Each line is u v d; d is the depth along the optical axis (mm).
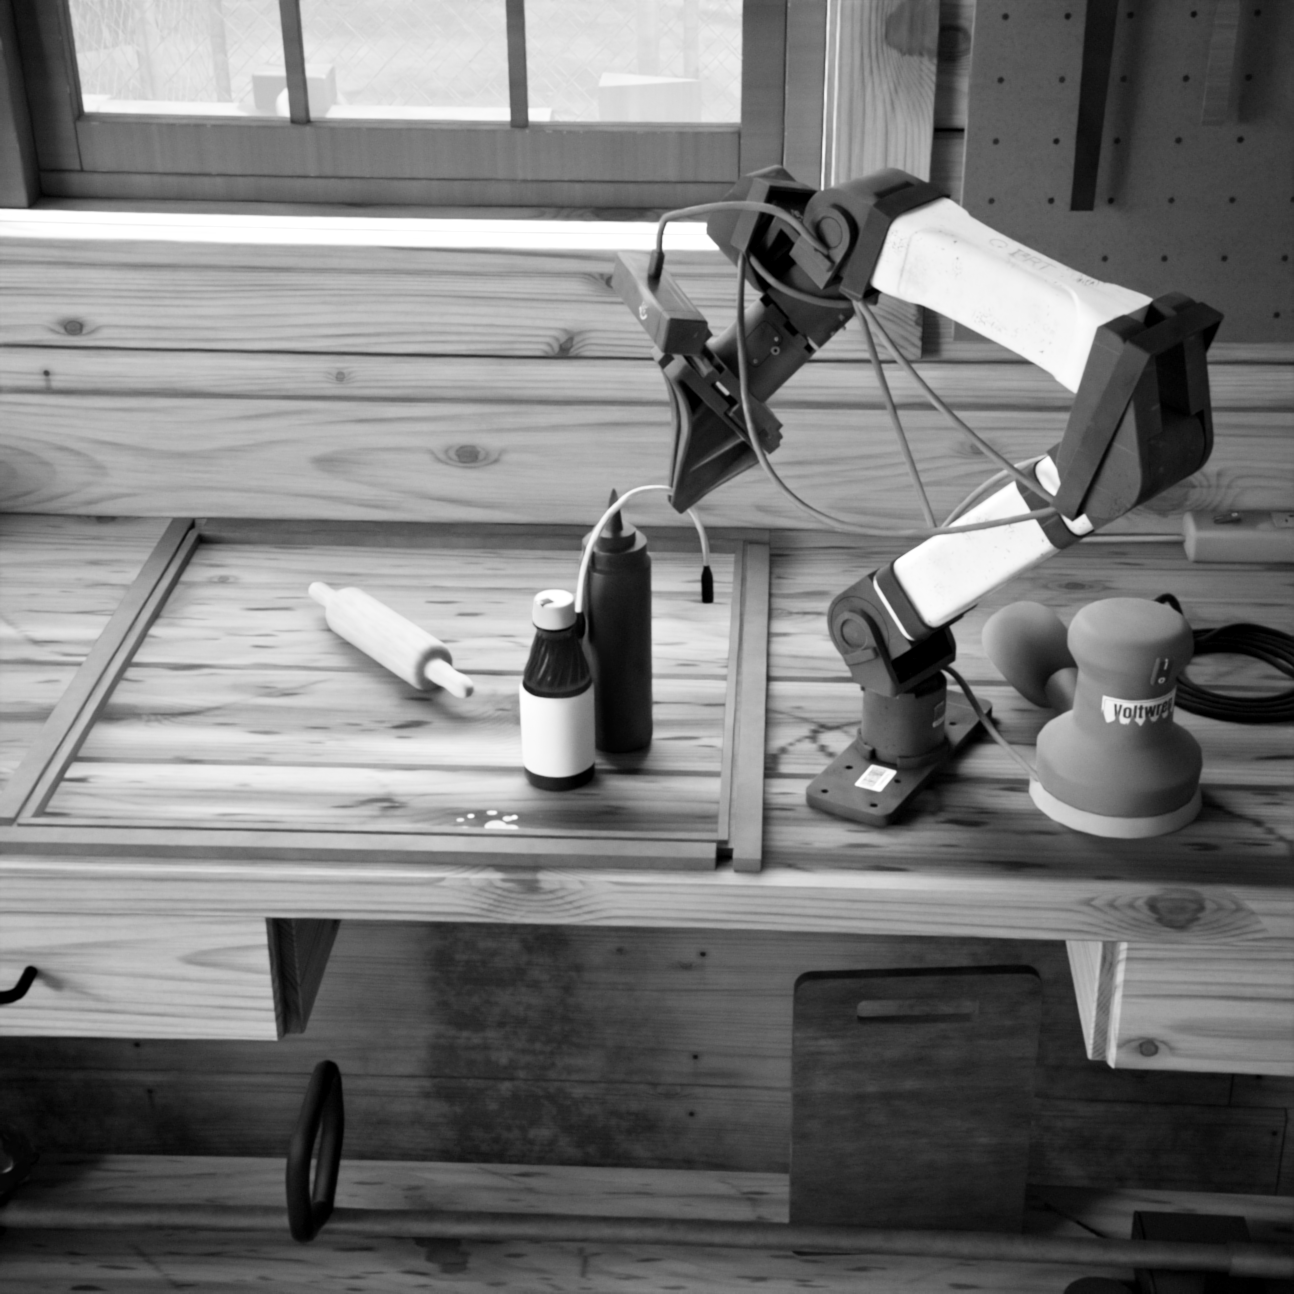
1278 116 1872
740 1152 2453
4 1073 2463
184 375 2062
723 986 2350
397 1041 2410
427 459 2042
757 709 1728
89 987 1629
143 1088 2459
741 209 1510
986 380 2017
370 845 1557
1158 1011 1583
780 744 1702
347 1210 2078
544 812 1615
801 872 1542
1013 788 1640
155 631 1880
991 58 1863
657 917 1541
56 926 1605
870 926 1534
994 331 1455
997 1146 2118
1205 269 1935
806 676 1800
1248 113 1872
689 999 2361
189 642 1862
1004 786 1644
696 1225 2056
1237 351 1991
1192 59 1854
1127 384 1373
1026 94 1874
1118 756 1573
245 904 1557
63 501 2085
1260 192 1902
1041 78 1868
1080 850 1565
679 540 2011
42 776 1654
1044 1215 2224
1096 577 1960
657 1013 2372
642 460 2029
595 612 1636
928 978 2023
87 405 2038
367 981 2375
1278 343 1986
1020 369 2012
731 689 1758
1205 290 1944
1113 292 1423
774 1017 2365
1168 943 1529
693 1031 2380
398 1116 2458
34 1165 2306
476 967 2358
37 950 1616
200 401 2030
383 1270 2162
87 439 2054
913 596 1578
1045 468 1455
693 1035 2383
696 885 1530
